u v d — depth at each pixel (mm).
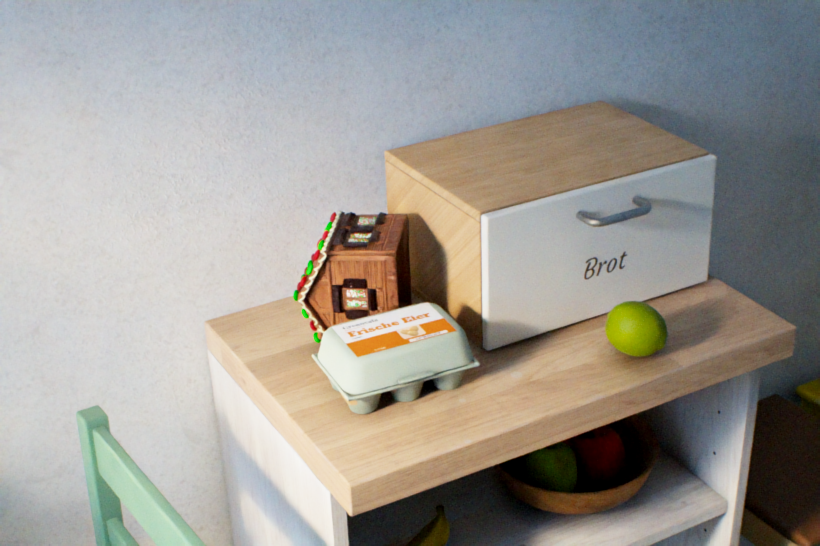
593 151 1522
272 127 1509
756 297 2034
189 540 1253
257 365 1486
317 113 1527
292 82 1493
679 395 1441
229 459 1663
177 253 1531
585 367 1436
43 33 1332
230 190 1523
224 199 1526
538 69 1639
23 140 1378
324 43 1487
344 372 1355
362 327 1399
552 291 1474
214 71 1442
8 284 1450
